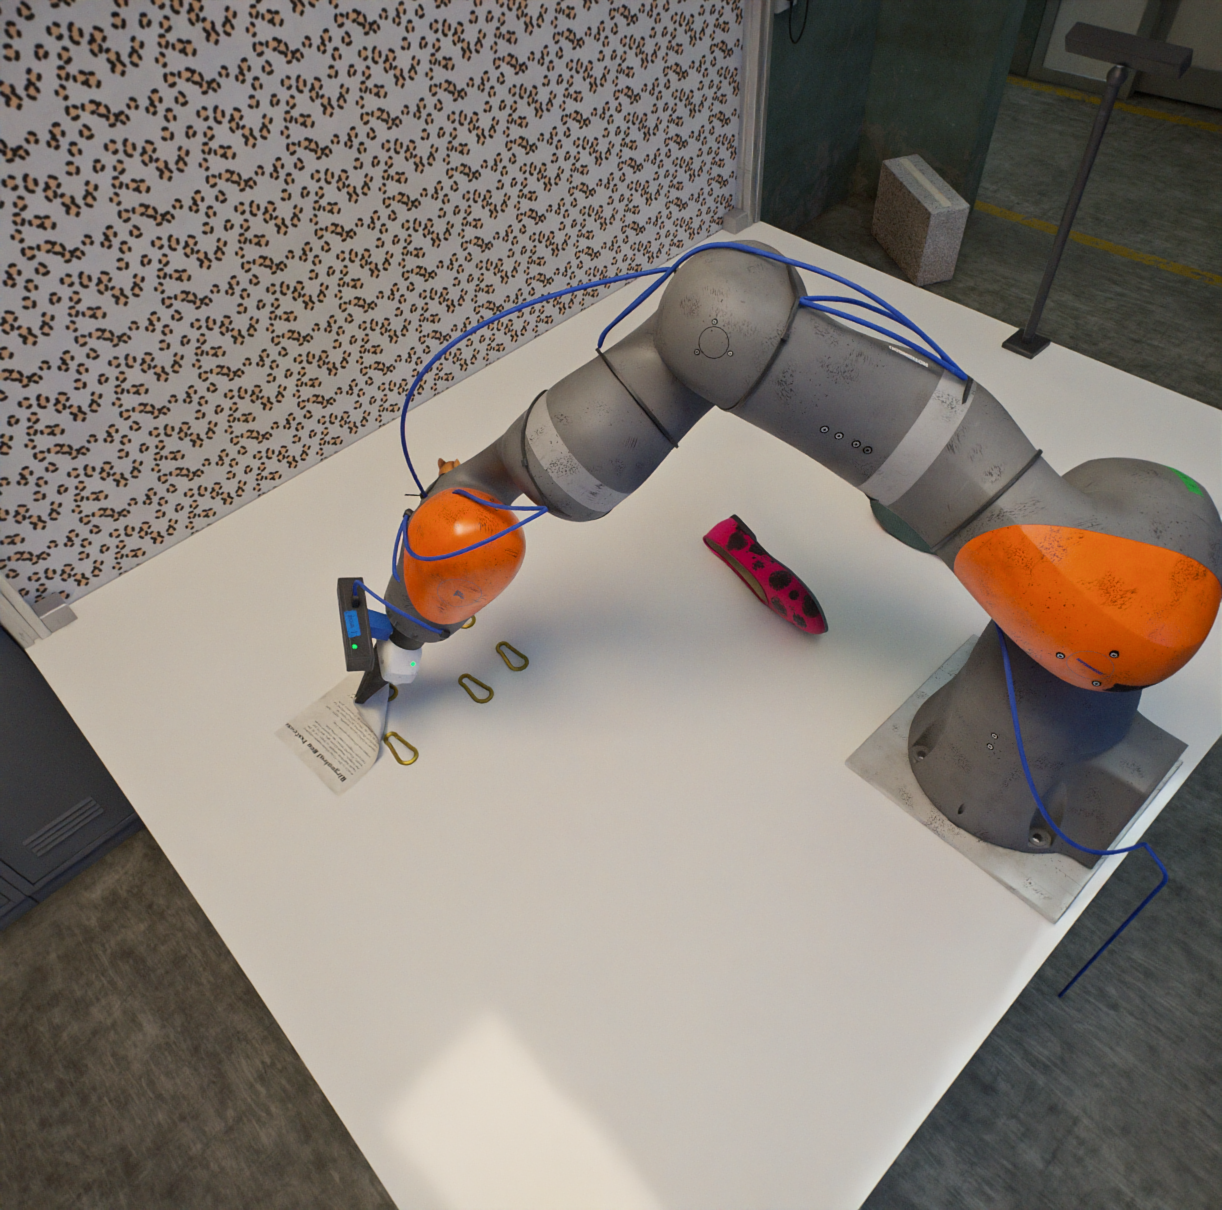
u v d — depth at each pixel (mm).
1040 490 799
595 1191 907
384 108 1367
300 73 1263
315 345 1496
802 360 780
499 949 1060
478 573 999
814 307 781
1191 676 1232
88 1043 1741
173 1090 1678
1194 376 2733
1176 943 1725
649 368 915
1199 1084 1582
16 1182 1610
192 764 1246
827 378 789
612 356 922
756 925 1058
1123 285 3045
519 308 832
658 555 1432
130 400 1340
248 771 1233
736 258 799
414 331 1614
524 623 1363
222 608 1422
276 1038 1720
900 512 872
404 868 1130
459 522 979
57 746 1741
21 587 1380
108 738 1283
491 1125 948
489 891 1104
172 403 1384
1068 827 1049
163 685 1335
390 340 1590
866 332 1763
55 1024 1768
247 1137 1622
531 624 1361
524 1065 981
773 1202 892
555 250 1738
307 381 1521
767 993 1010
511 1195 910
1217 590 805
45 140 1111
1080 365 1656
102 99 1128
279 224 1351
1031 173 3545
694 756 1202
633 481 937
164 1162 1609
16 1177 1615
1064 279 3091
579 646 1329
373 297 1522
